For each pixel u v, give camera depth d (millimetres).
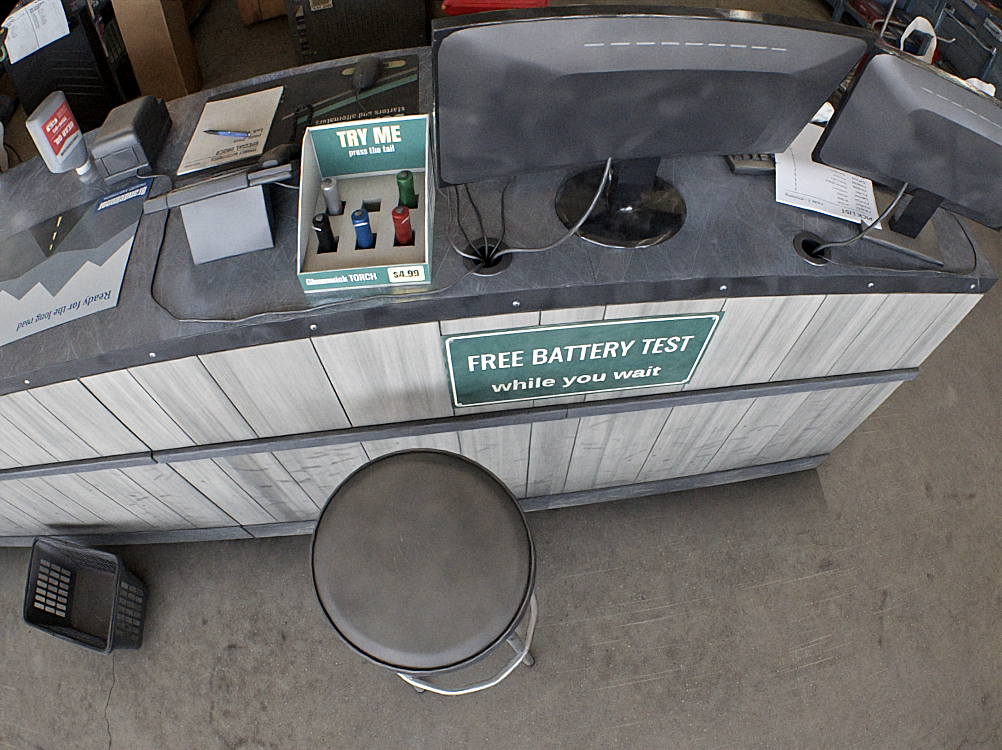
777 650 1608
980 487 1882
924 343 1194
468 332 923
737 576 1703
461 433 1235
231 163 950
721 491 1815
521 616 882
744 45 591
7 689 1253
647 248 905
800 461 1773
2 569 1445
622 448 1444
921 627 1645
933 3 2419
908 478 1878
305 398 1010
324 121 1005
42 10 1419
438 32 506
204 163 944
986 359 2156
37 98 1872
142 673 1406
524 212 921
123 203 905
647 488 1733
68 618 1415
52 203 915
